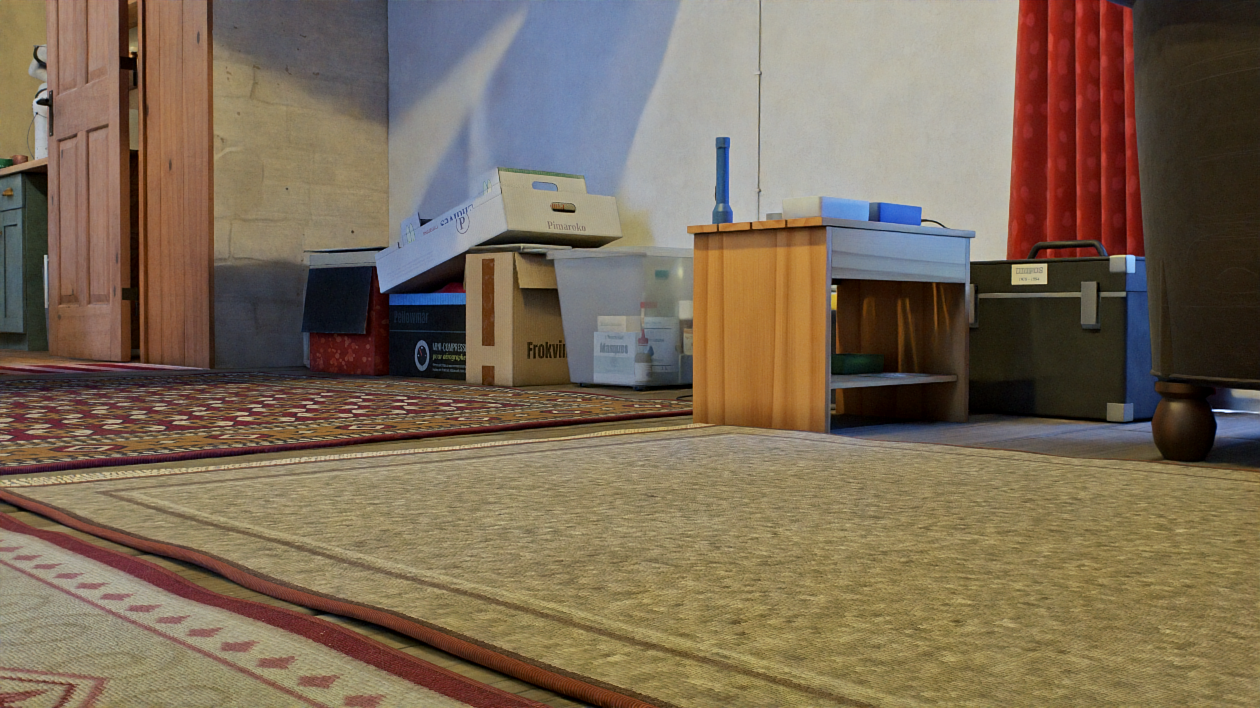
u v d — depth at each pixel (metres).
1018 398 2.209
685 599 0.749
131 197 5.211
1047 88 2.546
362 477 1.298
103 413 2.113
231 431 1.805
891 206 1.930
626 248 3.555
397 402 2.406
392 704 0.544
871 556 0.887
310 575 0.814
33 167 5.548
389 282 3.474
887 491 1.214
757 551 0.904
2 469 1.363
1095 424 2.046
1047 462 1.456
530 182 3.275
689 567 0.842
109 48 4.402
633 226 3.532
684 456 1.507
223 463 1.476
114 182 4.386
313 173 4.238
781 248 1.866
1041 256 2.569
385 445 1.686
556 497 1.164
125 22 4.349
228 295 4.032
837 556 0.887
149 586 0.779
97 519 1.038
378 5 4.402
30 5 6.367
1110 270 2.070
